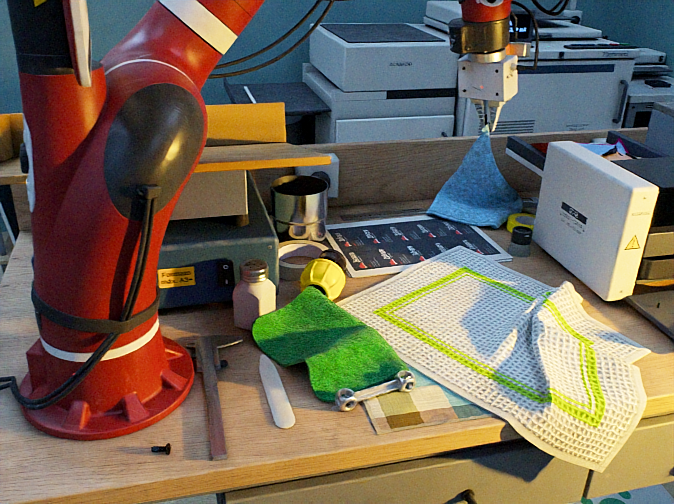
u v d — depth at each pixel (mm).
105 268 688
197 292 974
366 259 1153
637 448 912
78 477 696
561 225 1120
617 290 1018
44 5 601
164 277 949
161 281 951
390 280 1091
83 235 673
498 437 798
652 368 894
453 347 921
